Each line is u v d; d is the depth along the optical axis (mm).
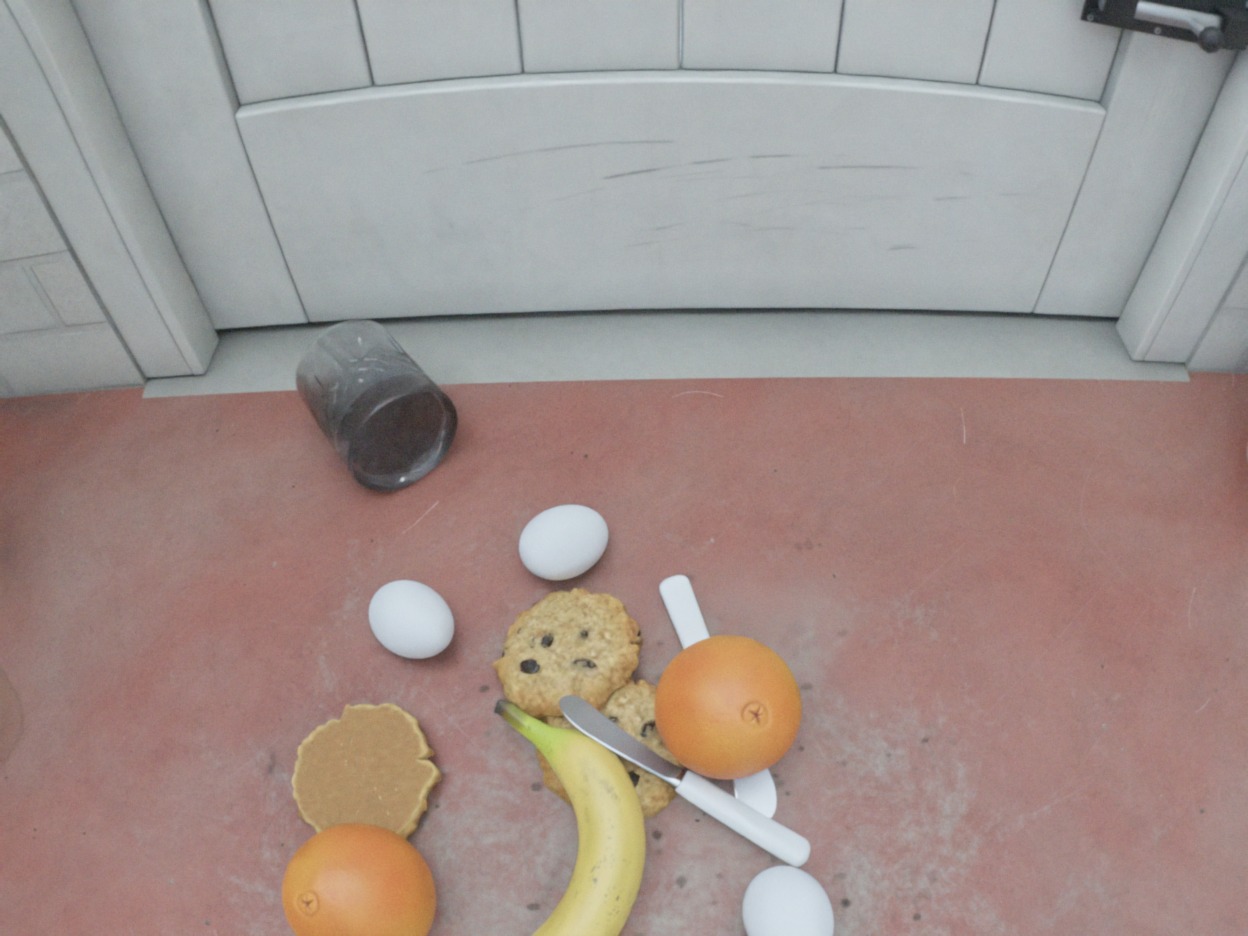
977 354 631
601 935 362
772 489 561
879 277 620
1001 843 412
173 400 618
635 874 381
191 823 418
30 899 379
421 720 464
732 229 584
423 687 477
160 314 571
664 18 464
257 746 450
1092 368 628
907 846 416
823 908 364
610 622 477
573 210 569
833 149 529
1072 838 410
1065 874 397
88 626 494
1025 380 622
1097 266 603
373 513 552
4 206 466
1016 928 382
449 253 596
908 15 457
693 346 634
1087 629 491
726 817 409
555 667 458
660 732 416
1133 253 589
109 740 445
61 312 552
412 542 538
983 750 447
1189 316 584
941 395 612
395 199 554
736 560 528
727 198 562
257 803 429
